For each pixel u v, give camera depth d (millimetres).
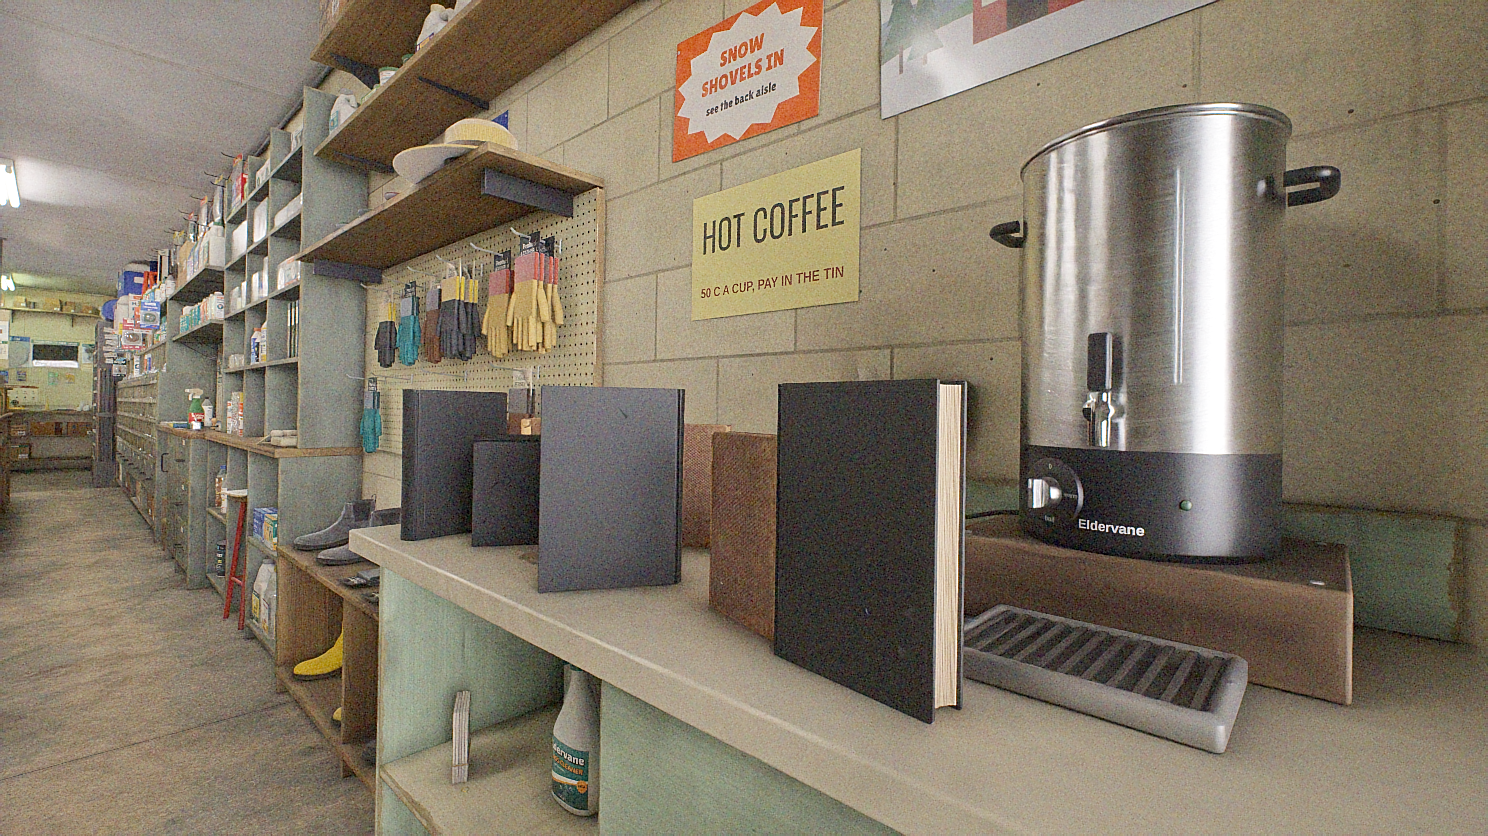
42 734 2109
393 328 2385
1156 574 551
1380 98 661
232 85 3436
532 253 1583
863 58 1087
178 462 4085
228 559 3342
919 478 442
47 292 9970
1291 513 691
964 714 449
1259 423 553
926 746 406
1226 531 546
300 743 2079
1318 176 540
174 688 2461
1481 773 385
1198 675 513
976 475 943
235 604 3365
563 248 1677
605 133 1597
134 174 4821
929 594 434
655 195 1460
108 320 8196
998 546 644
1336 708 468
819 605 512
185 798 1782
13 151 4409
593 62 1638
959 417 457
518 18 1589
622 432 749
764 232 1229
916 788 366
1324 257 688
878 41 1068
